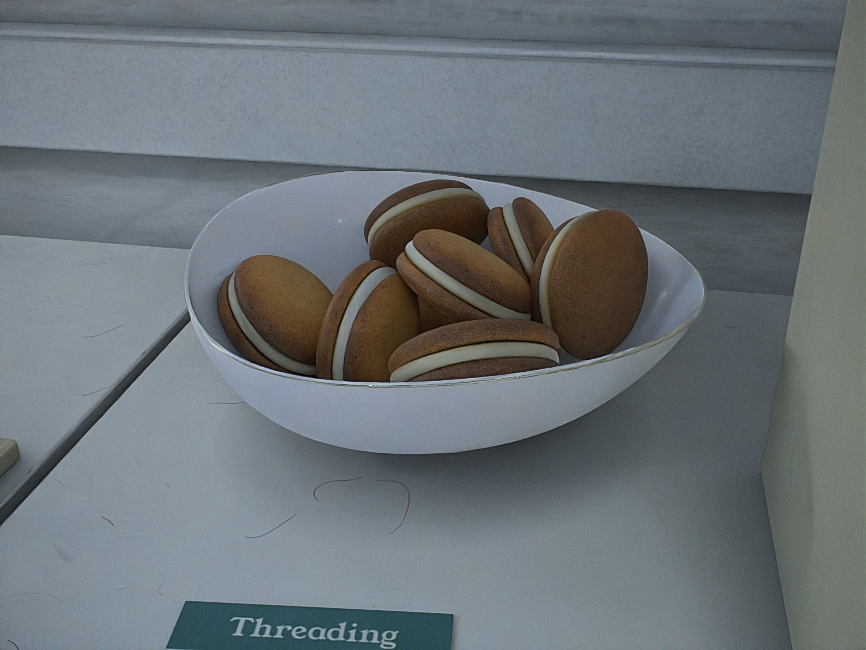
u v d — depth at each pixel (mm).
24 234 934
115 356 669
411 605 454
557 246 531
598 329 545
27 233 933
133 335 697
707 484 538
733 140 728
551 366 452
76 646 432
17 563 480
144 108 808
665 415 601
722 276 819
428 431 460
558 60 725
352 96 769
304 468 552
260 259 567
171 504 522
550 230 598
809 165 726
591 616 448
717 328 706
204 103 796
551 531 502
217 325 557
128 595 460
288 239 646
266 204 639
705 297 506
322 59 760
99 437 580
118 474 547
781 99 709
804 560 419
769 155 728
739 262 811
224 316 548
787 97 707
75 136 832
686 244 813
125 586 466
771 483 511
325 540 496
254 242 625
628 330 569
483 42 752
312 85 771
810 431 430
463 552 487
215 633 436
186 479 542
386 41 756
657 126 734
